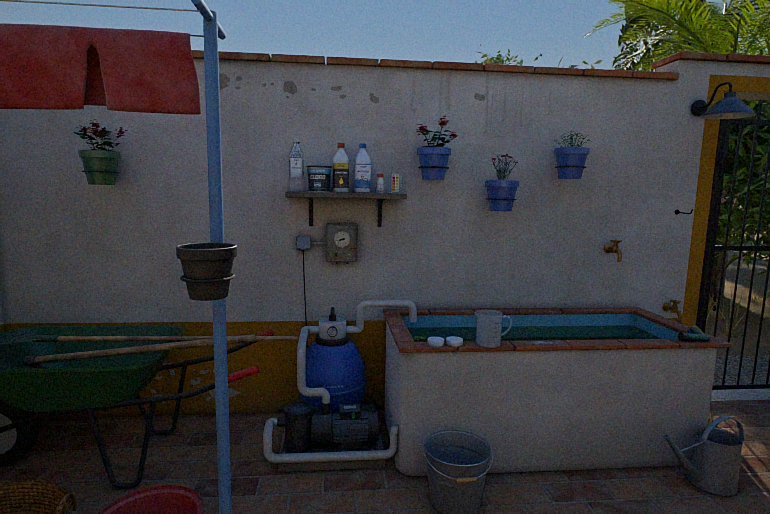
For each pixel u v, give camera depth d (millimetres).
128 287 2605
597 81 2692
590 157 2753
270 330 2528
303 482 2141
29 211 2498
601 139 2744
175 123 2505
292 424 2219
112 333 2468
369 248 2704
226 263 1315
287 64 2517
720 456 2087
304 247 2588
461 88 2624
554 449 2244
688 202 2853
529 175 2733
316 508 1968
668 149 2792
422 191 2686
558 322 2804
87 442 2434
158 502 1812
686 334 2247
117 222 2550
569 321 2810
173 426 2517
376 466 2254
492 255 2782
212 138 1389
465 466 1857
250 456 2338
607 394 2229
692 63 2730
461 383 2148
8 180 2466
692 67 2734
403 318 2707
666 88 2737
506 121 2675
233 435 2531
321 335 2496
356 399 2477
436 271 2763
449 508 1925
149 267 2600
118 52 1419
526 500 2045
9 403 1995
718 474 2096
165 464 2256
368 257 2711
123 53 1421
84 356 2129
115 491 2052
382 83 2579
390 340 2488
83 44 1410
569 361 2185
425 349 2095
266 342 2726
